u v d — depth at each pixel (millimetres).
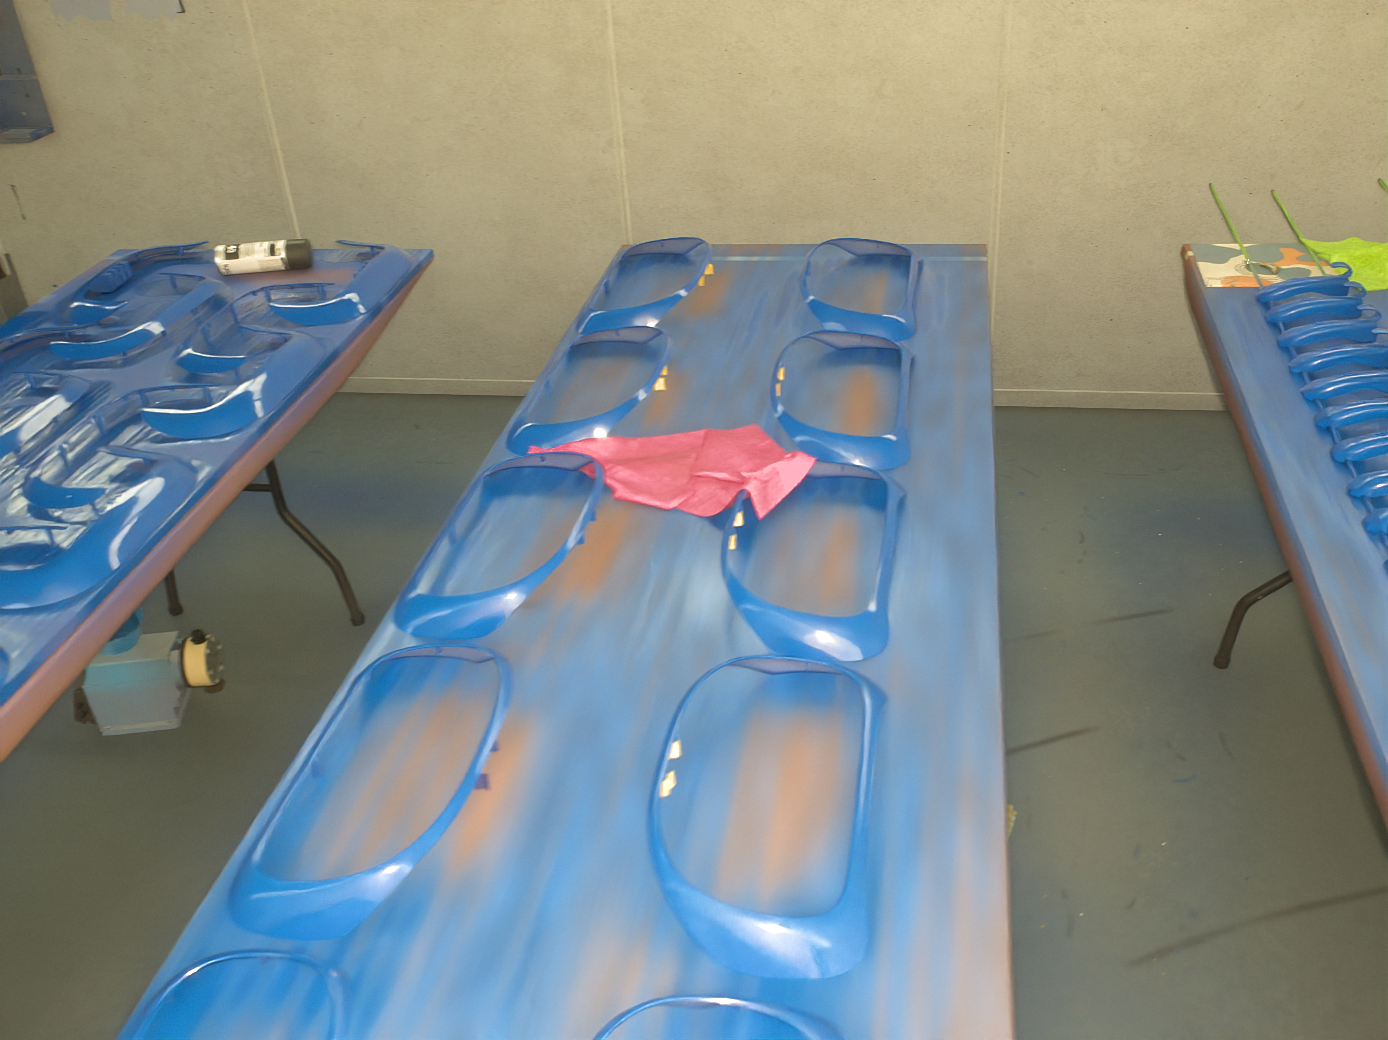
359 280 2722
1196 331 3569
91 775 2657
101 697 2728
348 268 2910
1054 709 2635
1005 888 1274
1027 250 3534
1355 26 3110
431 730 1534
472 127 3630
